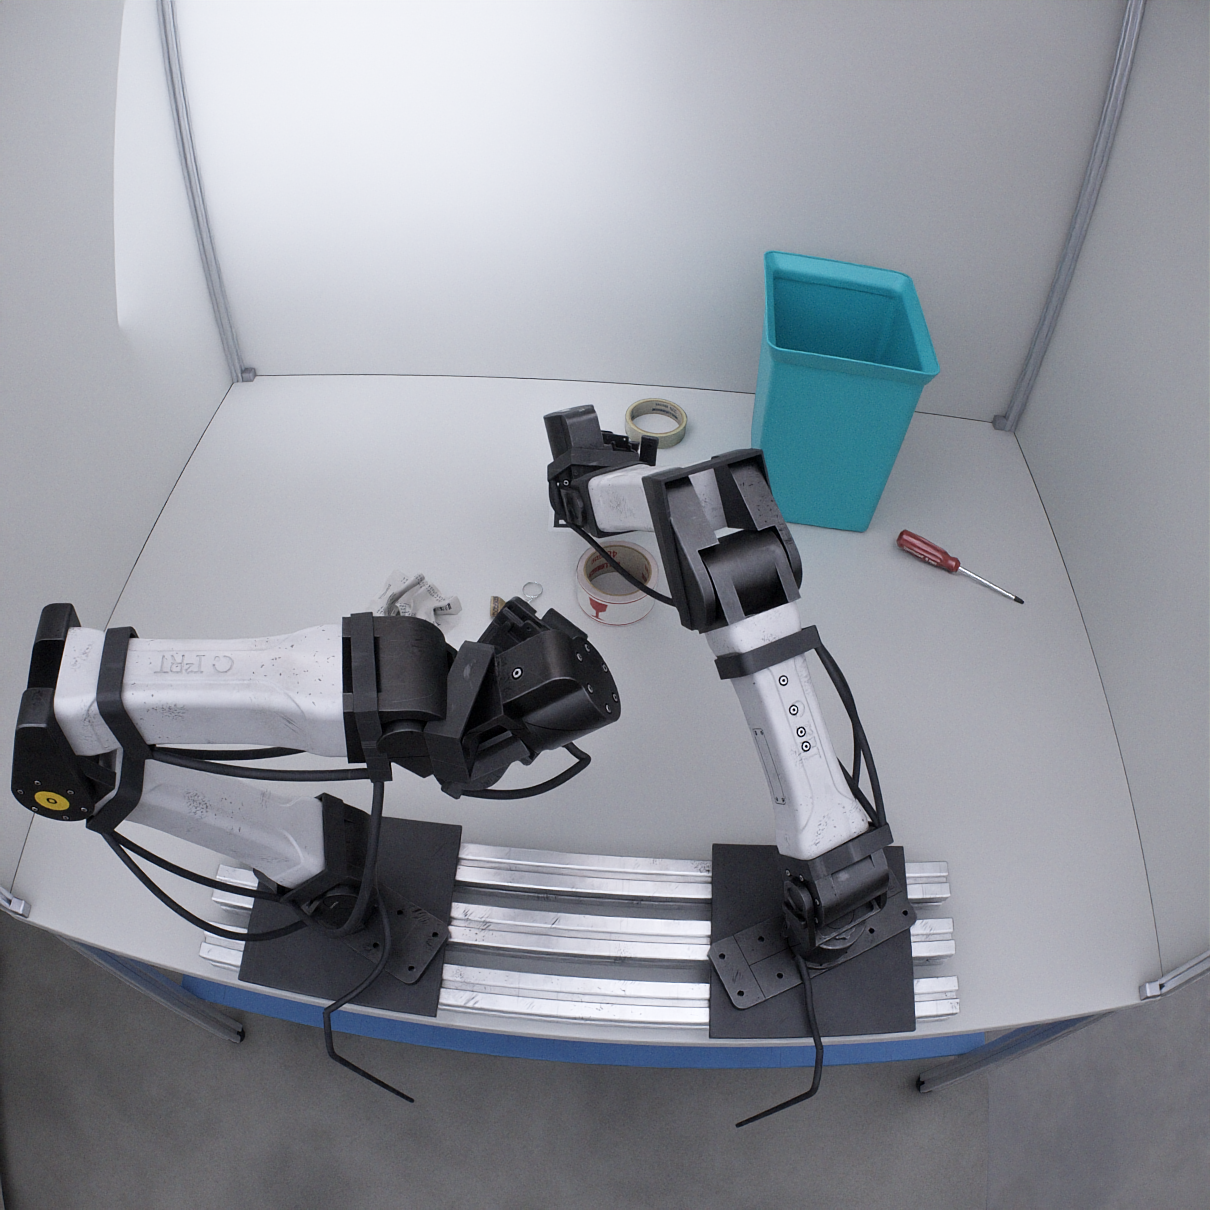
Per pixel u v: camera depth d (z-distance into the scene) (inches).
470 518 44.70
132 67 31.60
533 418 50.09
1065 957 29.88
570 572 42.56
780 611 25.86
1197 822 28.83
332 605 40.70
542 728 20.22
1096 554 40.60
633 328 49.40
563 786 35.13
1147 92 30.49
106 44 28.60
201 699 17.19
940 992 28.04
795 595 25.95
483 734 20.53
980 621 41.46
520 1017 28.23
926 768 35.99
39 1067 45.90
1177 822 30.40
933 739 36.96
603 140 40.17
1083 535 42.16
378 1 33.71
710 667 39.22
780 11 33.67
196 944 29.29
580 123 39.44
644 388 52.32
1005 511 46.85
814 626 25.96
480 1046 44.73
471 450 48.12
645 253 45.44
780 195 41.94
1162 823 31.62
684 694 38.25
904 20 33.03
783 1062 44.49
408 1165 46.34
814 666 39.42
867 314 43.54
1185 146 28.36
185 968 28.55
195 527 43.79
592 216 43.78
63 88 26.66
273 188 42.18
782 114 38.21
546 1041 45.18
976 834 33.85
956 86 35.41
